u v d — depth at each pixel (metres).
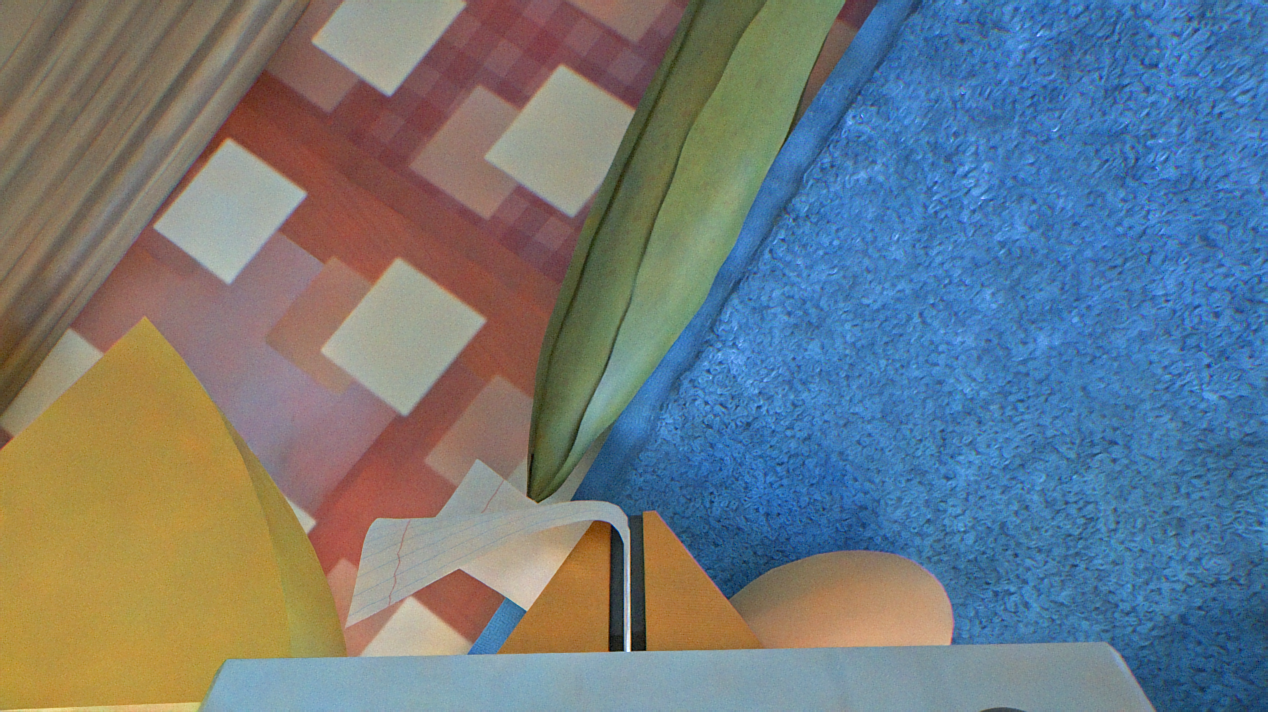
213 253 0.288
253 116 0.343
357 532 1.077
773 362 0.256
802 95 0.257
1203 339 0.243
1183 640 0.233
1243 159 0.249
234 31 0.278
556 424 0.244
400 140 0.394
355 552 1.074
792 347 0.256
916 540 0.245
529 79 0.394
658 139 0.238
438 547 0.177
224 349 0.726
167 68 0.278
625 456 0.258
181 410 0.214
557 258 0.380
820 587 0.205
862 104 0.264
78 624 0.210
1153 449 0.241
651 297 0.239
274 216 0.287
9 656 0.211
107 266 0.287
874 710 0.093
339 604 0.296
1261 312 0.243
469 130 0.314
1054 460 0.243
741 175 0.239
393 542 0.190
